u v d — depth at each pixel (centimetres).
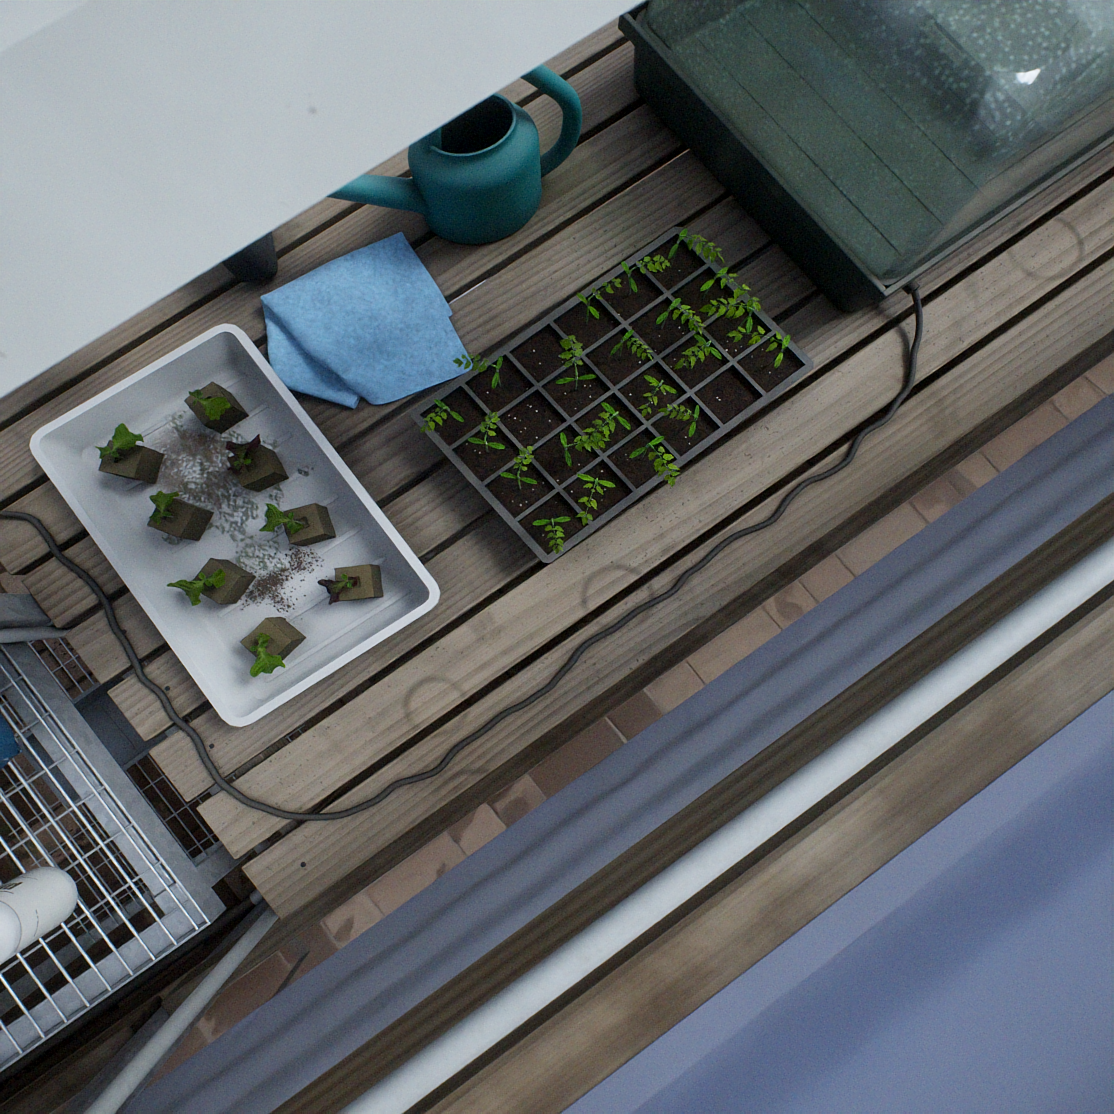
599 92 73.7
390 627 61.7
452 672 66.2
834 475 69.1
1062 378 103.3
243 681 65.2
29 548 67.1
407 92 18.1
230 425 68.0
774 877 30.4
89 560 67.0
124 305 18.0
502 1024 27.0
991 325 71.2
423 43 17.6
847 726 37.5
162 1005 91.1
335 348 67.3
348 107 17.7
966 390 70.4
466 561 67.5
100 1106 41.2
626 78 74.0
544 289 71.0
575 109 62.3
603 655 66.6
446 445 63.8
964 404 70.2
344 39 16.8
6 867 138.8
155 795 140.9
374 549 67.3
